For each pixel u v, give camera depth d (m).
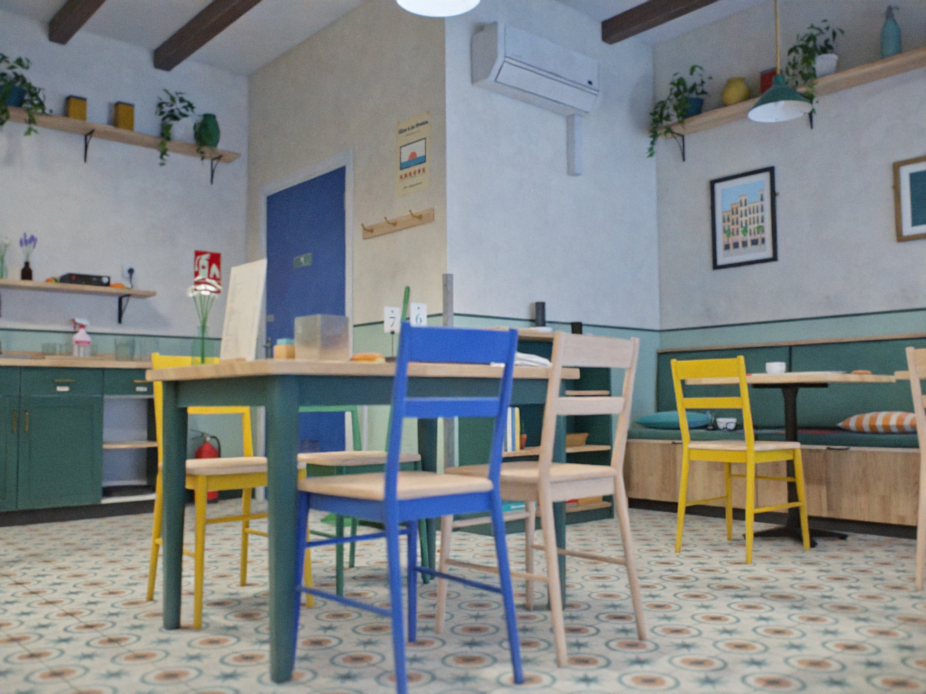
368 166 4.806
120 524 4.538
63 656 2.159
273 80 5.712
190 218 5.650
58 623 2.487
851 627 2.365
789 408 3.874
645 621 2.450
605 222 5.104
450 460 4.175
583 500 4.492
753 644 2.210
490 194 4.470
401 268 4.530
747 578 3.025
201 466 2.524
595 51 5.137
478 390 2.410
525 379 2.543
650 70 5.509
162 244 5.512
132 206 5.395
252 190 5.882
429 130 4.390
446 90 4.304
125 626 2.447
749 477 3.346
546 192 4.766
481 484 1.957
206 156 5.685
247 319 2.355
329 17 5.101
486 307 4.403
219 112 5.835
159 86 5.560
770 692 1.847
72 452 4.663
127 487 5.201
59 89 5.140
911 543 3.720
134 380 4.905
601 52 5.175
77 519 4.710
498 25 4.288
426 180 4.392
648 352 5.316
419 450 3.085
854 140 4.512
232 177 5.871
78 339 5.031
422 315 2.597
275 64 5.699
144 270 5.423
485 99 4.487
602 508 4.546
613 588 2.884
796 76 4.775
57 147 5.113
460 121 4.357
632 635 2.305
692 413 4.873
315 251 5.210
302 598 2.778
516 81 4.431
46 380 4.589
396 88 4.630
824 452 4.103
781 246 4.803
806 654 2.119
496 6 4.584
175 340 5.532
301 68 5.430
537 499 2.126
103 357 4.846
